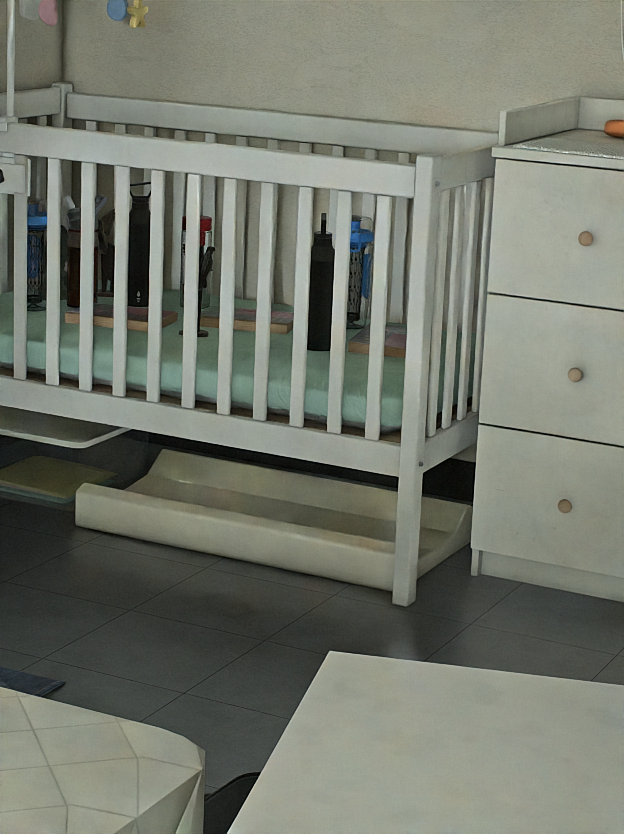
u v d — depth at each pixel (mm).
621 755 1182
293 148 4689
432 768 1153
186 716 3363
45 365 4281
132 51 4837
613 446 3920
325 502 4413
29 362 4294
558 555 4024
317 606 3922
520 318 3952
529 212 3896
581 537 3992
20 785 1777
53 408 4249
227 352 4024
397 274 4557
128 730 1905
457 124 4483
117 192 4065
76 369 4248
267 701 3442
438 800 1112
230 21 4695
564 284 3894
